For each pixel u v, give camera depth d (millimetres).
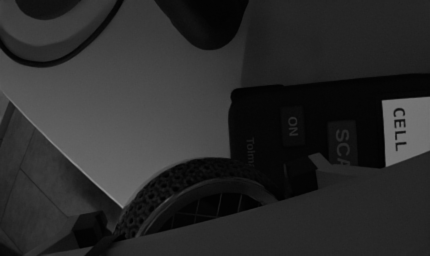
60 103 267
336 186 95
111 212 1320
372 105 194
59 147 268
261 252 77
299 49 227
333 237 75
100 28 254
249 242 82
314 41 225
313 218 84
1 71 283
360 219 77
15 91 279
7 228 1453
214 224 93
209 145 241
